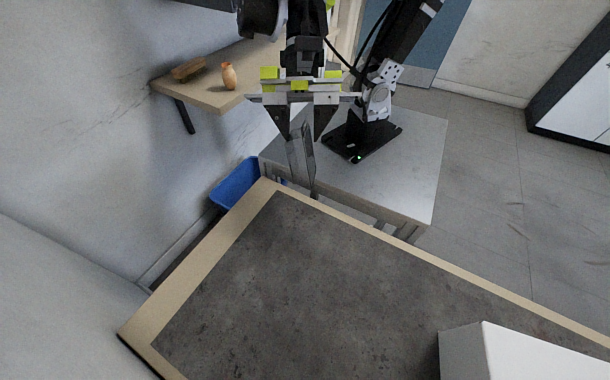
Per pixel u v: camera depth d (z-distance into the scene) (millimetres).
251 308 379
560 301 1139
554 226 1424
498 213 1478
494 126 2116
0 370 163
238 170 1351
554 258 1286
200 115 1007
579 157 1859
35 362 193
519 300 398
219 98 699
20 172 578
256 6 314
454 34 2120
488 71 2269
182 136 968
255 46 985
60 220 697
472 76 2360
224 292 394
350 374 327
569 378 244
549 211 1498
